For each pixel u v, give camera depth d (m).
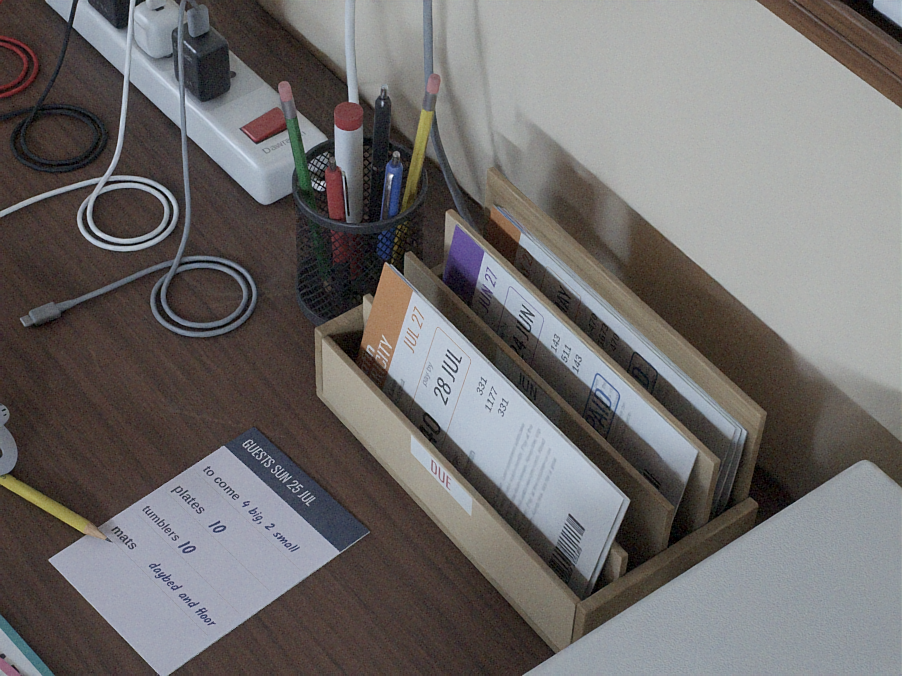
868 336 1.042
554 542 1.068
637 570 1.048
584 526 1.046
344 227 1.166
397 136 1.367
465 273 1.156
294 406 1.196
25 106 1.375
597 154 1.181
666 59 1.082
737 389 1.044
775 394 1.137
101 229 1.295
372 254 1.262
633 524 1.070
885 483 0.962
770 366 1.129
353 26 1.265
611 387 1.079
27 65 1.401
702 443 1.041
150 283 1.263
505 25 1.202
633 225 1.182
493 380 1.077
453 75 1.280
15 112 1.365
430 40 1.230
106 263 1.274
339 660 1.074
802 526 0.943
